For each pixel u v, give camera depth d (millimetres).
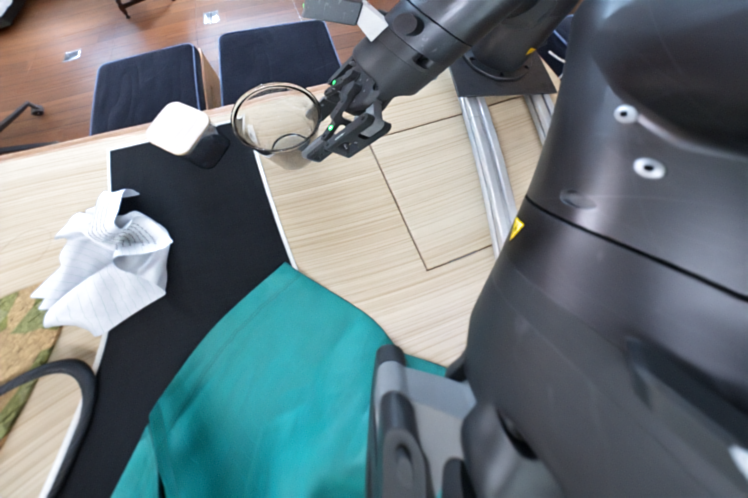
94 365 263
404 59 235
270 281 309
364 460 210
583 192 77
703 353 58
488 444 81
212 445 236
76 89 1320
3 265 314
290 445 225
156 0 1726
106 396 254
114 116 770
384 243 348
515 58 420
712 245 59
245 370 257
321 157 293
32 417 256
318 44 935
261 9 1656
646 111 68
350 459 210
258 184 389
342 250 342
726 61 52
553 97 480
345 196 385
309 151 297
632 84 71
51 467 244
